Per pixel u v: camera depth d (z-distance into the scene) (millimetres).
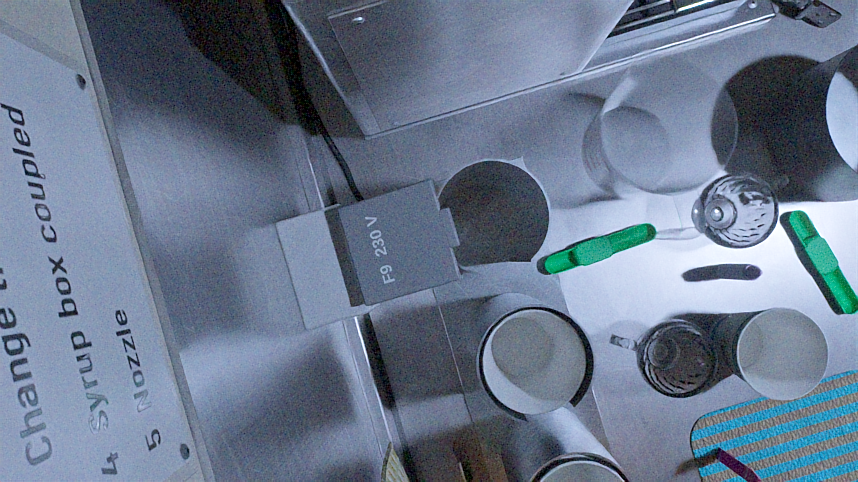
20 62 232
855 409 777
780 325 735
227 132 485
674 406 782
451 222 513
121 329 247
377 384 732
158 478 242
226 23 590
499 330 702
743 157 790
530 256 611
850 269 785
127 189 290
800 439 777
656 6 738
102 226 255
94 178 260
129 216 290
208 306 347
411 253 521
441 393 784
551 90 794
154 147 338
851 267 786
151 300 287
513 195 751
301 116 758
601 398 782
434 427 782
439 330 786
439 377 784
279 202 589
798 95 726
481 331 615
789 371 717
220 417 320
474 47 545
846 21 795
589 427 777
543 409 598
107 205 264
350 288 546
